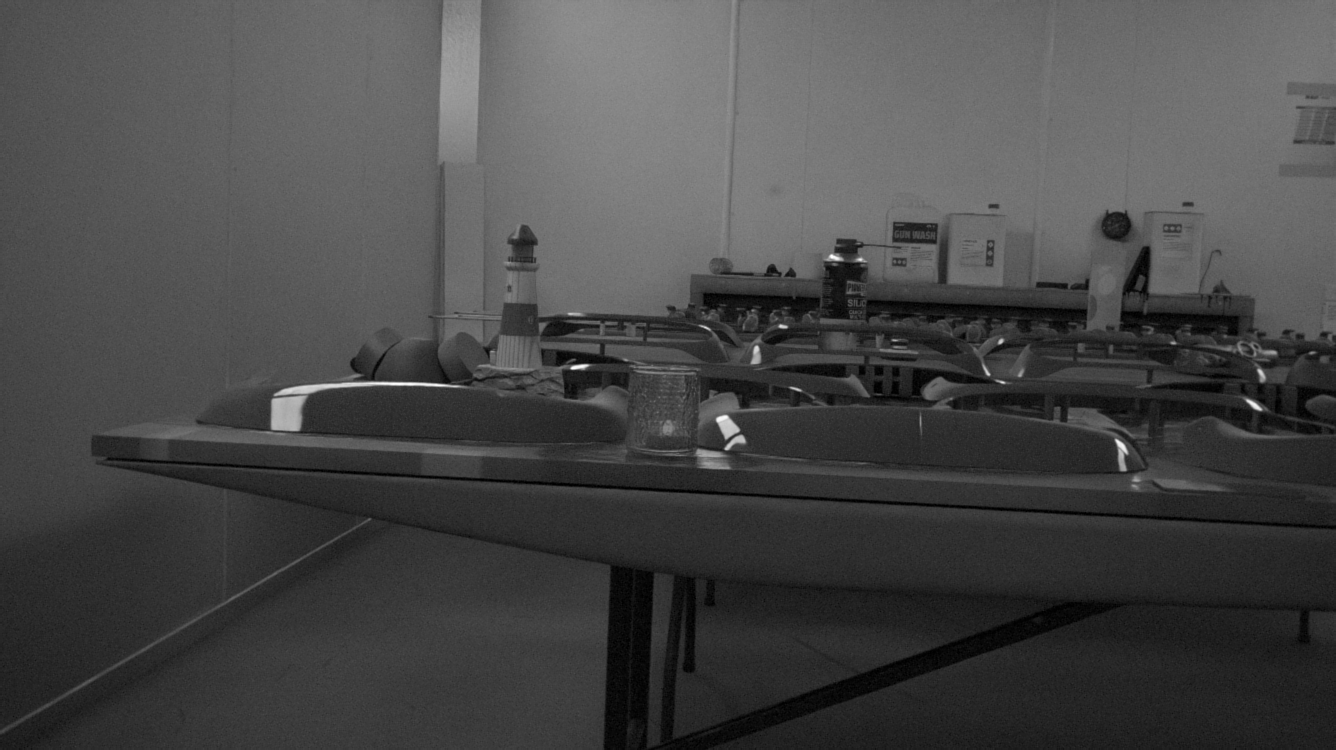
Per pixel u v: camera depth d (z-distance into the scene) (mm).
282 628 3286
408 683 2902
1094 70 4986
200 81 3051
